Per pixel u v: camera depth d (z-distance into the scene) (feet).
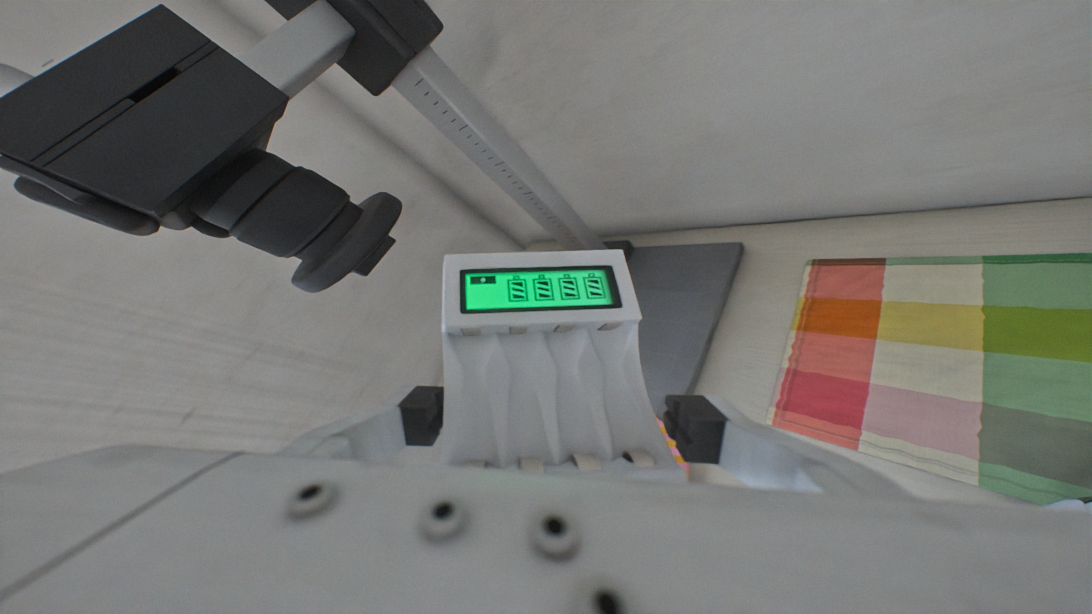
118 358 1.101
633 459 0.286
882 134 0.806
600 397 0.338
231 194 0.539
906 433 0.714
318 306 1.499
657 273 1.312
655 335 1.148
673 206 1.343
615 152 1.168
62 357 1.020
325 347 1.544
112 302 1.074
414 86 0.811
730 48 0.743
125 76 0.386
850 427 0.770
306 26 0.608
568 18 0.800
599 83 0.935
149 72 0.398
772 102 0.823
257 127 0.487
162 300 1.153
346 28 0.652
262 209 0.562
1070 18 0.538
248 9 1.120
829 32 0.658
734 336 1.053
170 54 0.407
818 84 0.751
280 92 0.487
